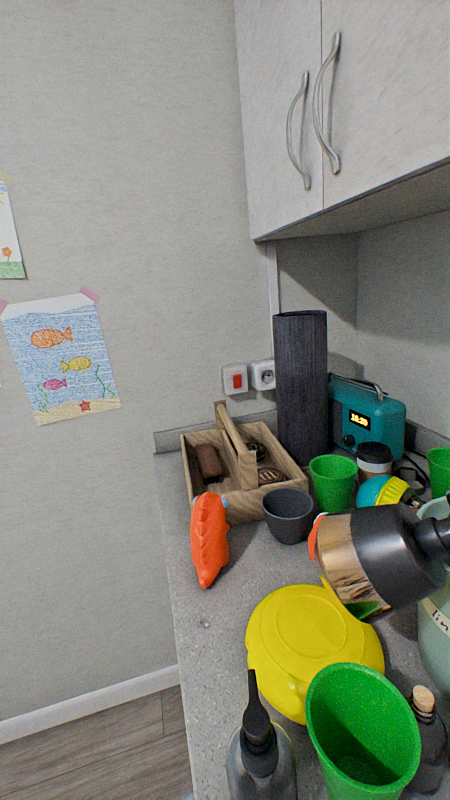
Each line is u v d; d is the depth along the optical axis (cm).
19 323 81.6
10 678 108.1
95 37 70.8
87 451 94.1
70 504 97.1
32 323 82.3
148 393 93.8
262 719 26.8
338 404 83.1
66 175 76.0
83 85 72.5
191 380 95.6
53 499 95.6
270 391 102.3
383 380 95.3
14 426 87.9
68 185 76.6
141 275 85.2
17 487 92.3
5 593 99.9
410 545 28.3
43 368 85.6
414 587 28.1
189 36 74.5
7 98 70.2
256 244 89.8
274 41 58.6
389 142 38.3
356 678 31.0
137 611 112.7
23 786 102.3
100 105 74.1
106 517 100.9
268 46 60.8
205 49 75.8
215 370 96.5
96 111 74.2
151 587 111.4
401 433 75.3
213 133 80.6
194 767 33.4
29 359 84.3
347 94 43.5
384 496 55.8
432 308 75.6
